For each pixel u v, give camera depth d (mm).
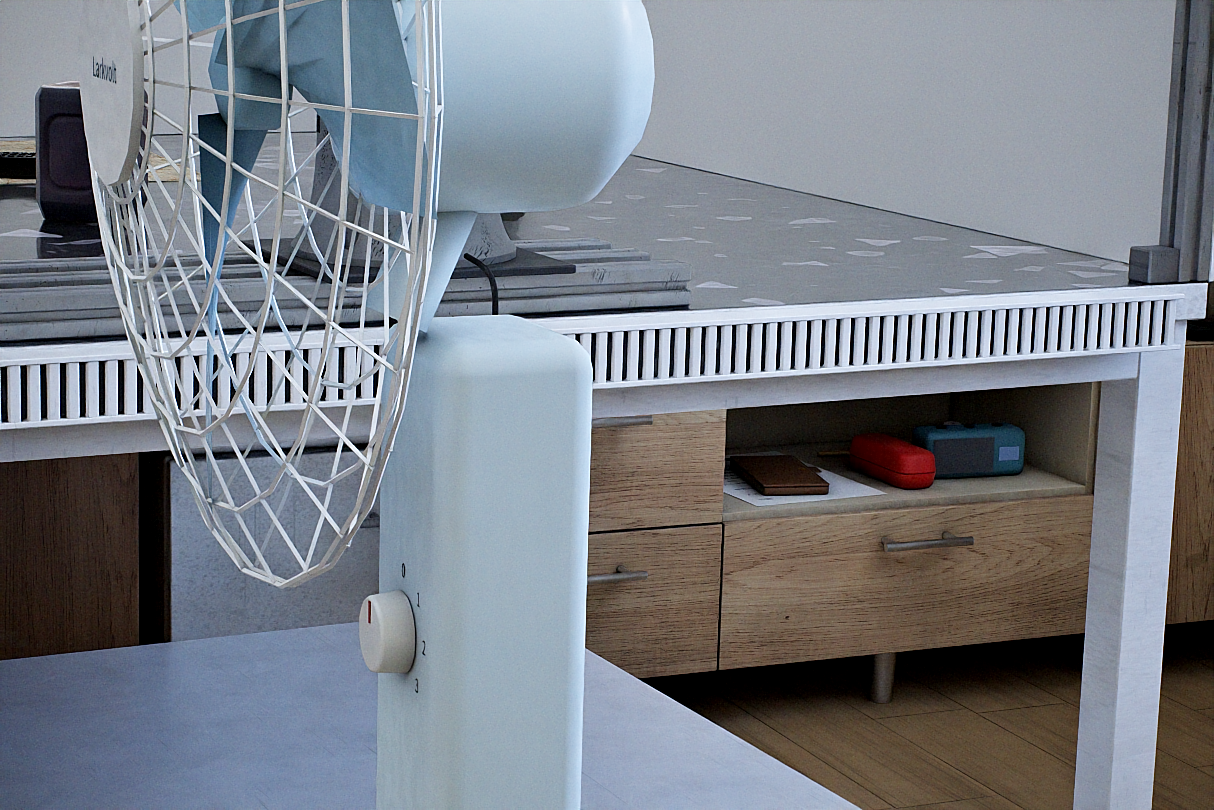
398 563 1046
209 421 1041
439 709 1019
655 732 2826
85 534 3175
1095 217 2241
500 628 1017
